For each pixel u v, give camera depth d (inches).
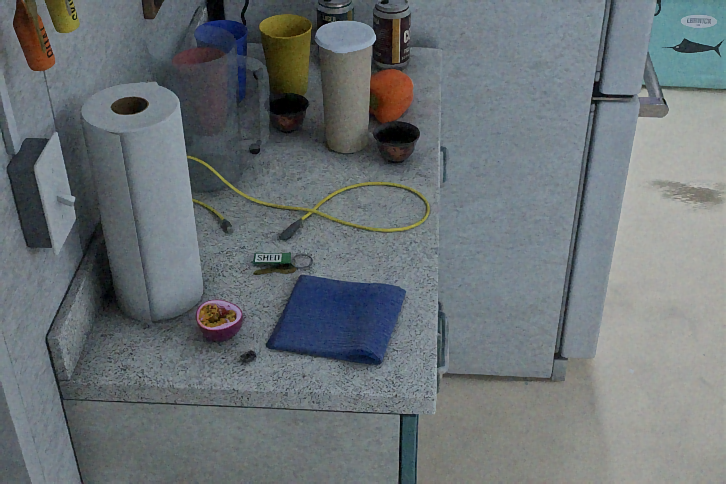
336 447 49.58
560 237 86.30
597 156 81.30
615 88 77.62
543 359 94.76
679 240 114.85
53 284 47.45
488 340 93.83
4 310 42.01
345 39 59.60
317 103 68.69
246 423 49.00
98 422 49.66
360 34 60.10
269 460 50.49
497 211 85.14
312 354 49.38
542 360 94.85
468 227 86.33
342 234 57.04
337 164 62.72
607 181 82.64
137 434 50.00
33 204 42.64
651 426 92.91
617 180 82.52
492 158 82.08
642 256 112.61
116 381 48.08
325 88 61.45
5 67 41.28
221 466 51.00
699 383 97.18
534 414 94.14
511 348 94.22
